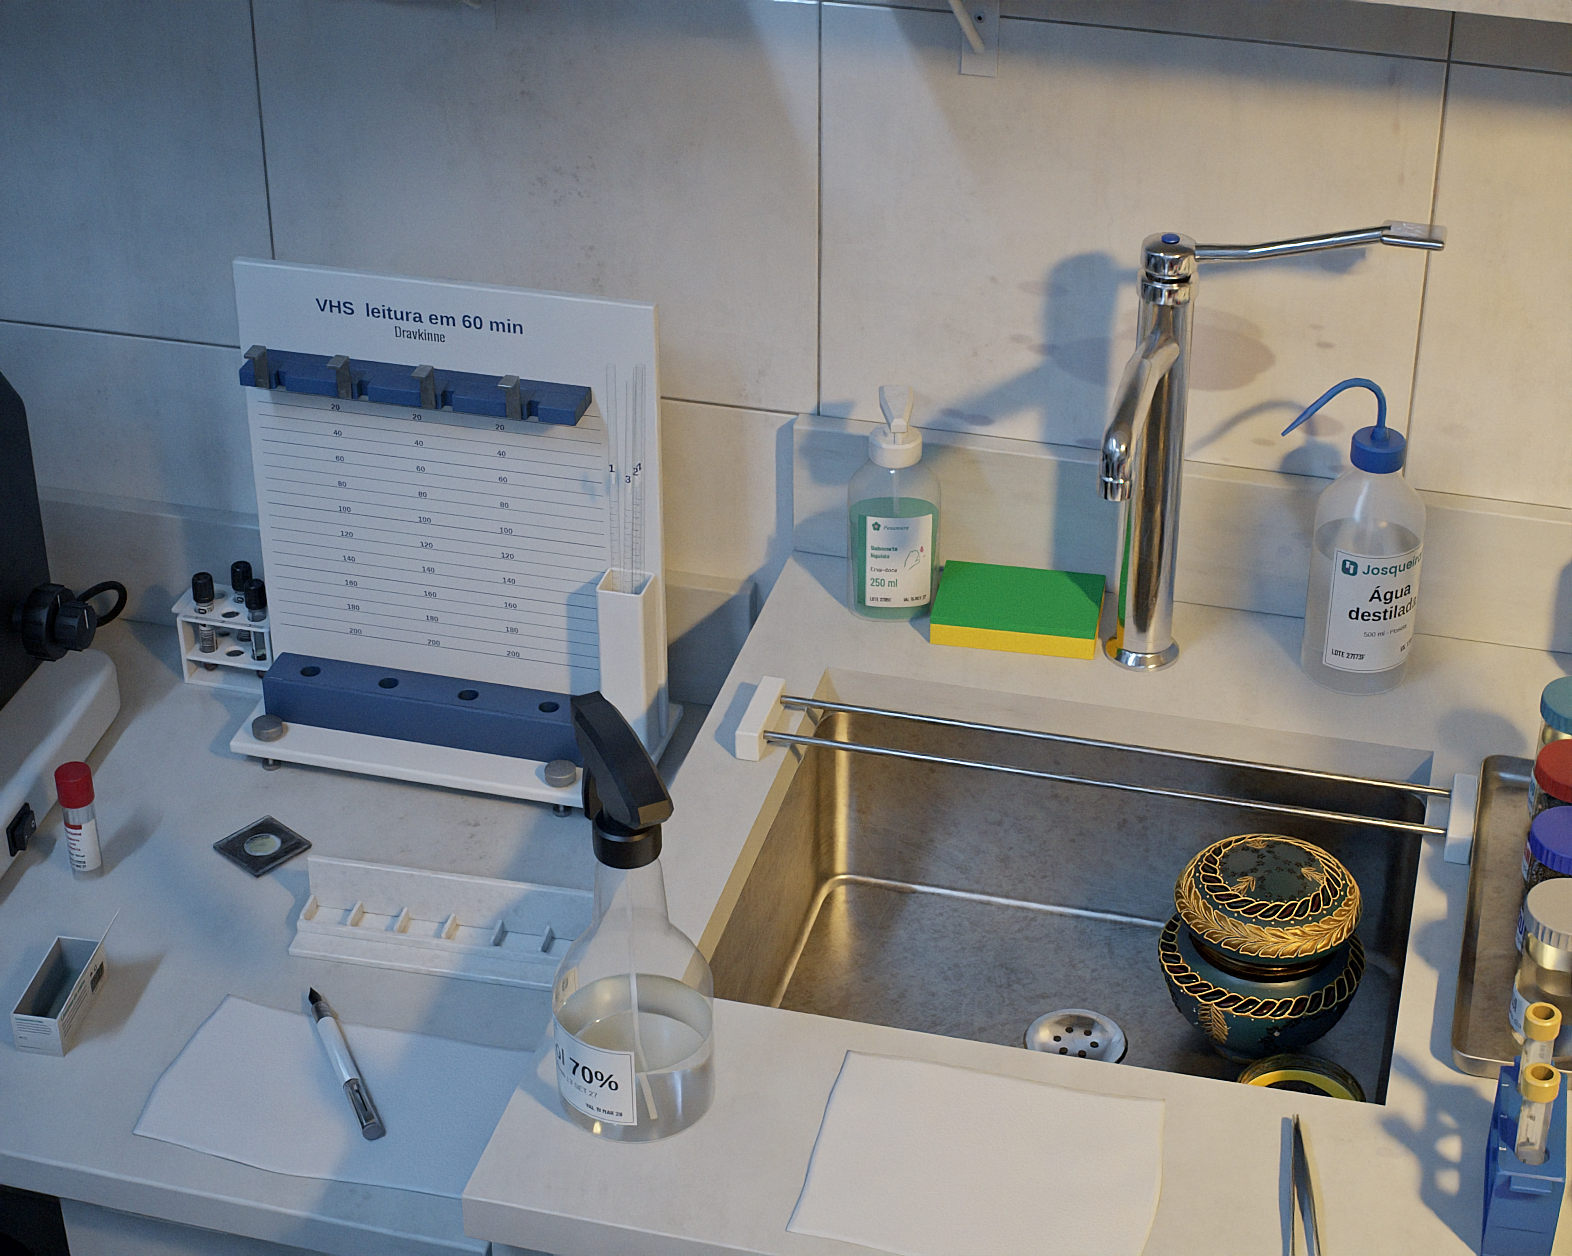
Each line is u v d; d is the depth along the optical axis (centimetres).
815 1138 155.1
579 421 196.6
